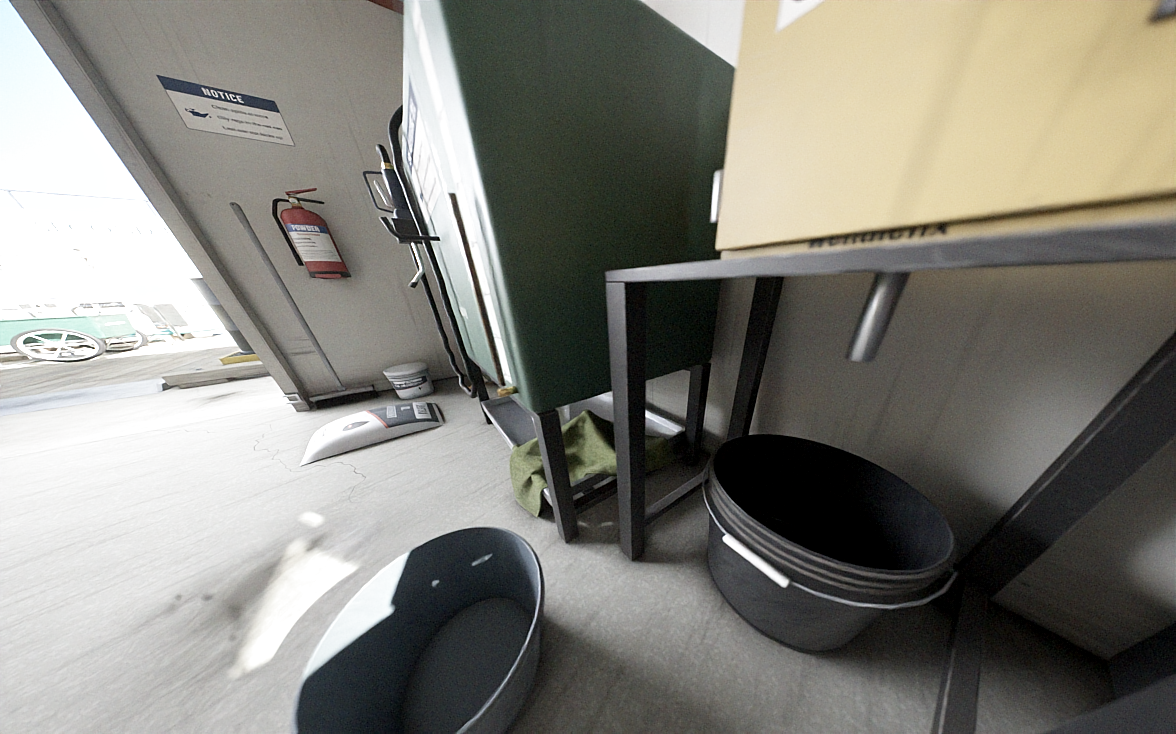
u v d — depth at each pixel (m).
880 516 0.476
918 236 0.197
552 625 0.504
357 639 0.382
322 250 1.265
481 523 0.728
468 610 0.529
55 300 4.171
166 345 3.688
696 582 0.566
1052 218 0.157
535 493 0.716
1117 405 0.315
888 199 0.193
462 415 1.353
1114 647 0.419
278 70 1.135
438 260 0.801
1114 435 0.319
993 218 0.171
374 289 1.542
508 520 0.734
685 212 0.523
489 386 1.736
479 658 0.460
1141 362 0.337
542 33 0.311
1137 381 0.305
